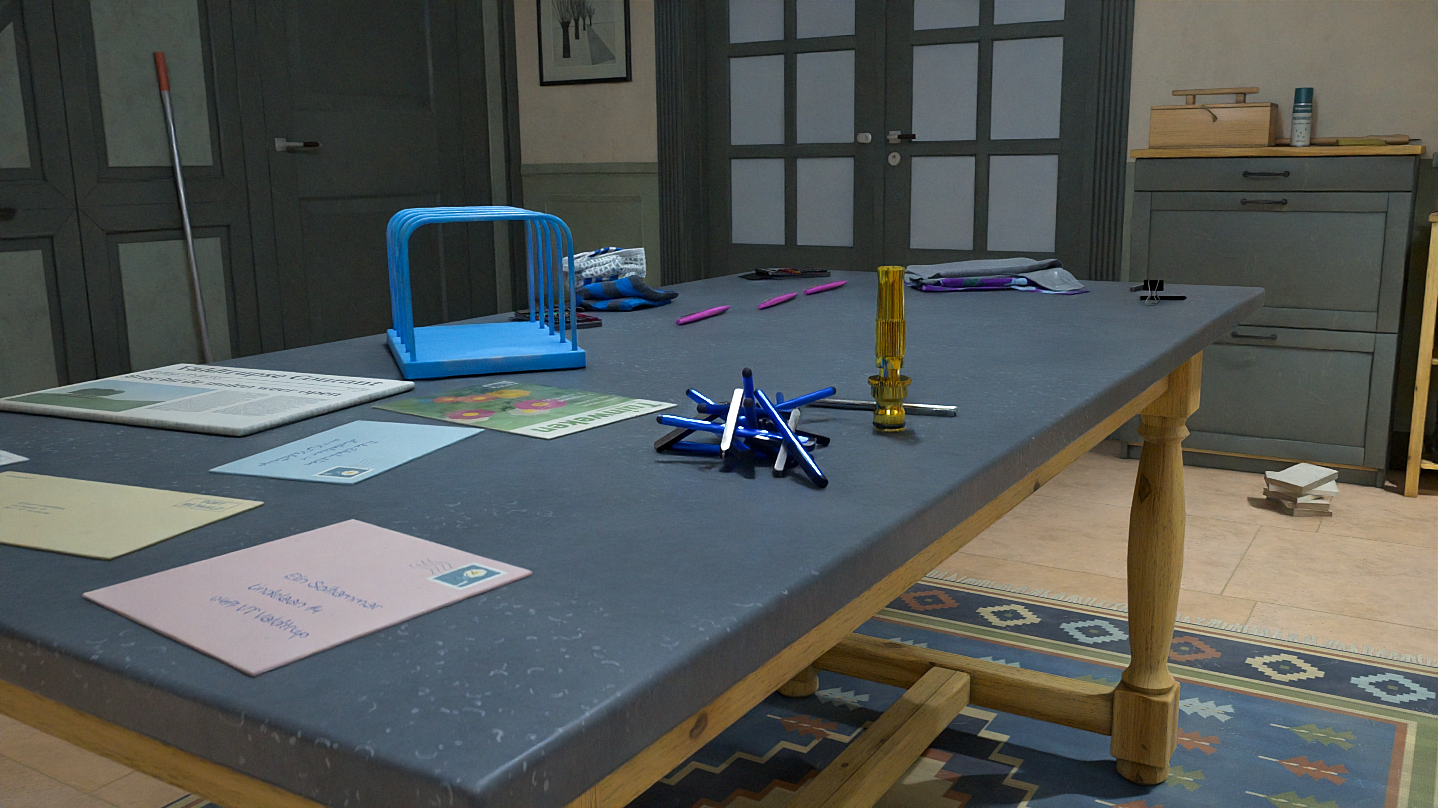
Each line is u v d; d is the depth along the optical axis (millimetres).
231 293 4208
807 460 753
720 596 563
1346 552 2996
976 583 2811
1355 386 3530
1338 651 2392
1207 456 3813
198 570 603
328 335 4572
